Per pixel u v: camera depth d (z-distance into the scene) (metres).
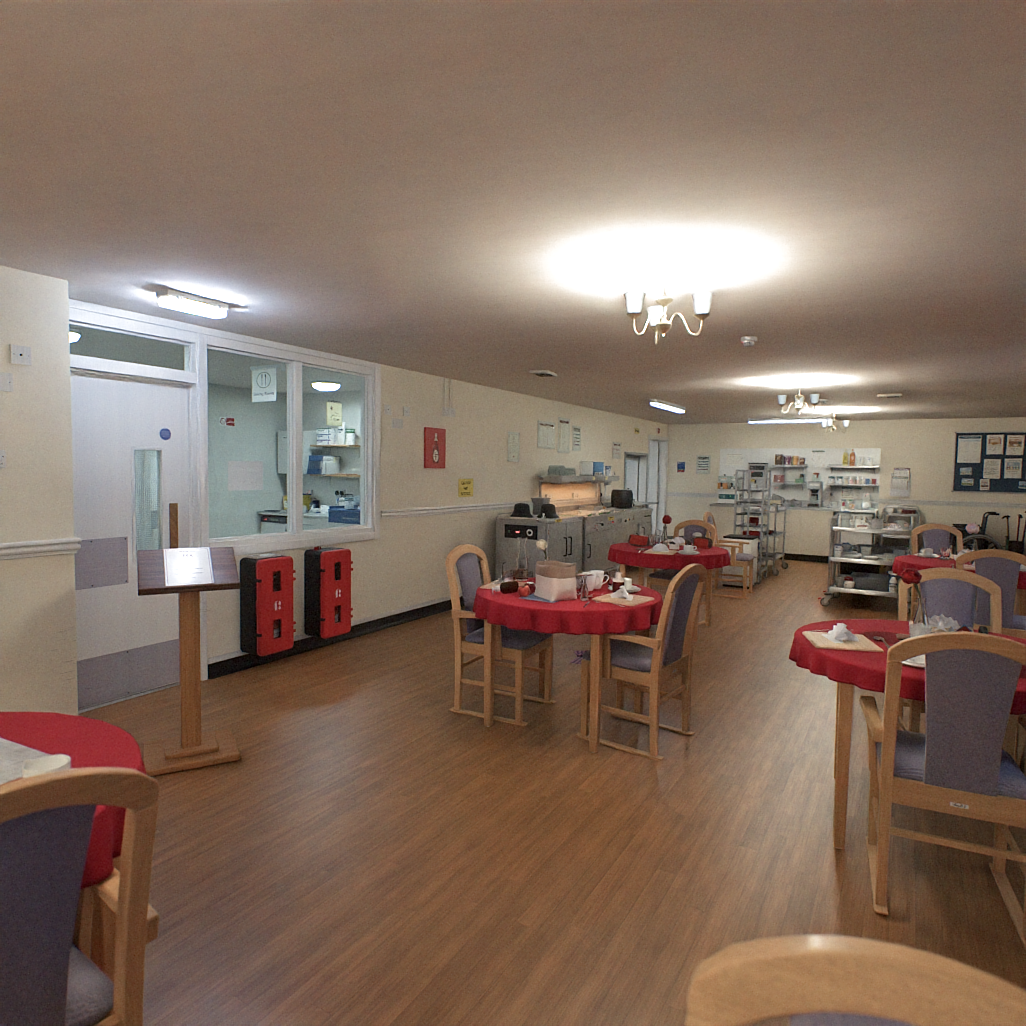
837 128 1.760
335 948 2.032
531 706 4.135
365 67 1.525
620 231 2.542
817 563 10.978
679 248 2.725
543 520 7.197
